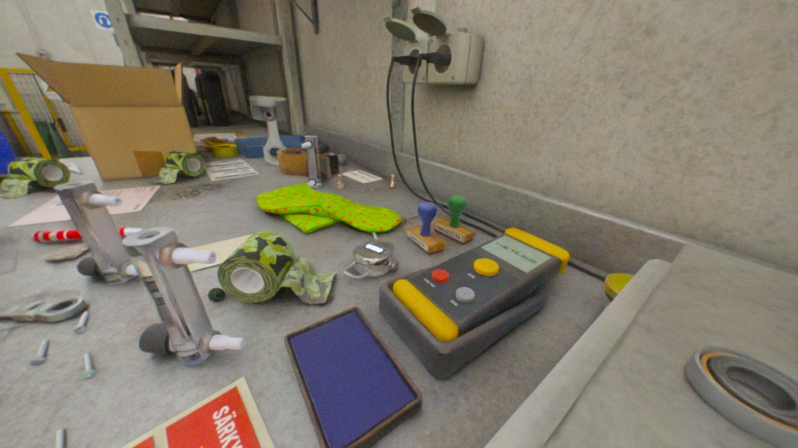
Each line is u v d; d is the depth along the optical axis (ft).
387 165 2.238
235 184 1.974
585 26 1.076
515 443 0.308
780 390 0.287
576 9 1.086
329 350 0.708
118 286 0.946
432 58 1.358
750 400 0.269
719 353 0.325
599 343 0.438
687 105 0.910
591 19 1.056
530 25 1.232
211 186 1.915
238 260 0.819
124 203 1.583
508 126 1.429
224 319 0.831
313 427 0.554
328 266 1.100
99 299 0.887
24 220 1.349
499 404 0.632
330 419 0.560
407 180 2.070
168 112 2.014
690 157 0.933
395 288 0.824
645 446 0.252
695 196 0.945
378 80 2.226
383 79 2.171
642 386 0.305
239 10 5.141
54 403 0.598
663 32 0.914
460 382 0.677
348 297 0.940
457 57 1.350
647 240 1.001
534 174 1.378
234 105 8.112
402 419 0.580
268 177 2.157
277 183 2.030
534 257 0.960
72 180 1.919
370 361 0.684
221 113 4.674
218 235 1.294
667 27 0.905
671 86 0.929
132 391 0.627
